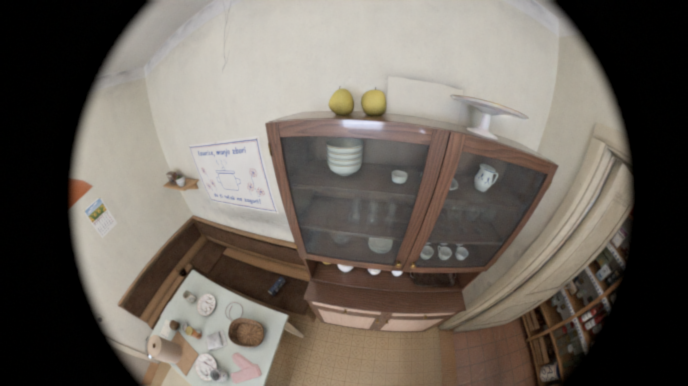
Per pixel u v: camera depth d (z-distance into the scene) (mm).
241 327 727
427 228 568
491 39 330
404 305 855
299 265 1447
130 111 481
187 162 973
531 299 671
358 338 1270
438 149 402
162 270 911
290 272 1439
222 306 816
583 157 240
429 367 945
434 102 566
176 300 715
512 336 928
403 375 920
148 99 623
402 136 402
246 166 897
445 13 326
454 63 449
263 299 1177
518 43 285
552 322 605
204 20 354
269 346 671
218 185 1043
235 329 695
